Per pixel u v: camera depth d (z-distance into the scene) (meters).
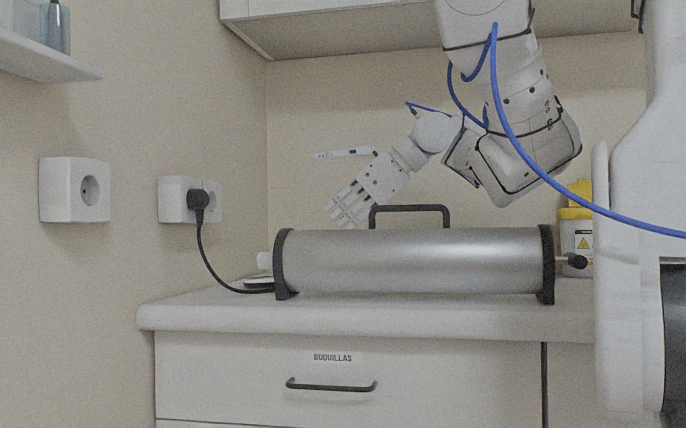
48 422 0.683
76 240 0.738
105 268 0.797
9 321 0.626
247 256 1.326
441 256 0.831
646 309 0.464
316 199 1.442
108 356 0.800
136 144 0.878
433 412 0.802
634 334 0.451
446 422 0.798
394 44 1.346
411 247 0.845
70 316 0.724
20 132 0.646
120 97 0.839
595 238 0.489
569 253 0.854
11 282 0.630
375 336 0.788
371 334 0.784
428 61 1.380
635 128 0.495
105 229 0.798
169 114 0.980
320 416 0.838
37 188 0.671
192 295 0.981
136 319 0.861
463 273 0.826
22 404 0.643
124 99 0.849
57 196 0.663
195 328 0.842
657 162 0.482
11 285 0.630
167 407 0.893
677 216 0.471
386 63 1.403
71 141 0.731
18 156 0.643
